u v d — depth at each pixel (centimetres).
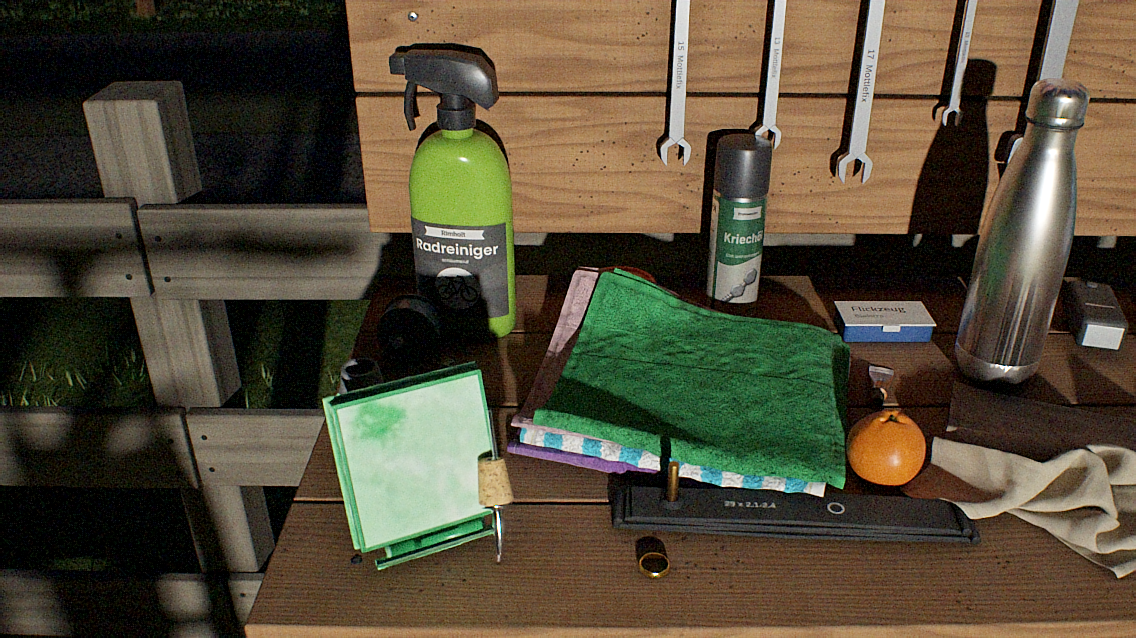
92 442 128.2
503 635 58.7
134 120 108.4
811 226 95.1
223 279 115.9
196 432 127.3
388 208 94.1
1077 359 86.2
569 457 71.9
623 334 83.7
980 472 69.2
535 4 84.5
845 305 90.8
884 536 64.9
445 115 79.7
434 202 82.6
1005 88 88.1
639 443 69.1
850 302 91.4
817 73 87.5
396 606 60.1
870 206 94.0
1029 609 59.7
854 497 67.3
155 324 121.7
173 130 112.4
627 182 92.8
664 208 94.2
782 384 76.9
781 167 92.1
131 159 110.7
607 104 89.0
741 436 70.7
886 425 68.8
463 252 84.3
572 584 61.9
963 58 84.1
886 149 91.1
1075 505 65.2
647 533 66.1
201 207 112.1
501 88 88.2
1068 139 71.6
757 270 90.2
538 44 86.3
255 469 130.4
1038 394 81.1
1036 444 70.2
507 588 61.5
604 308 84.9
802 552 64.4
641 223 95.0
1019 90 88.2
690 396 75.4
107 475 131.0
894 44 86.2
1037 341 78.8
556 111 89.3
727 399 75.0
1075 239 113.3
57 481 131.6
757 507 66.4
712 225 89.0
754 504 66.6
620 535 65.9
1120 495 68.1
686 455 68.5
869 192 93.3
